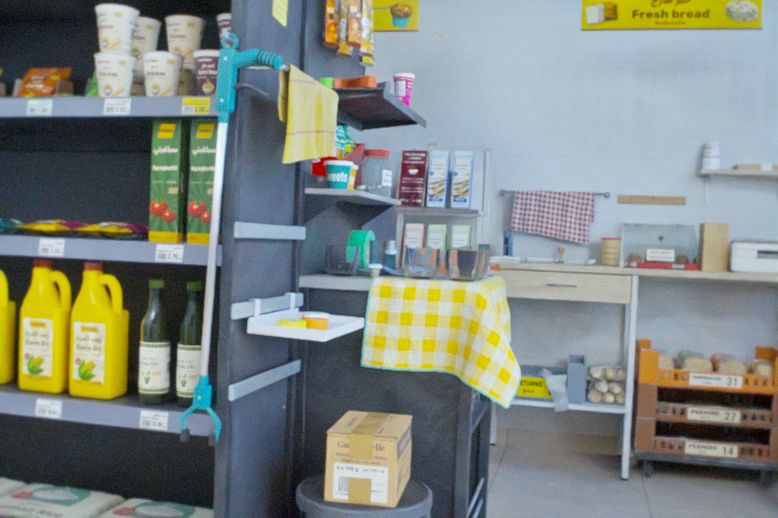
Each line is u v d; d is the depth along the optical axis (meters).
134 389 1.902
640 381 3.302
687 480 3.354
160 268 2.130
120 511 1.907
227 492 1.601
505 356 1.818
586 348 3.756
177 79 1.784
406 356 1.919
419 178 3.327
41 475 2.227
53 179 2.203
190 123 1.885
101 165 2.168
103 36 1.788
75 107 1.753
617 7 3.697
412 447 1.943
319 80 2.008
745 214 3.585
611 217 3.722
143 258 1.718
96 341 1.761
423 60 3.916
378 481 1.612
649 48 3.671
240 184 1.630
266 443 1.829
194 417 1.666
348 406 1.978
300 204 1.940
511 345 3.837
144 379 1.737
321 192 1.970
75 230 1.825
